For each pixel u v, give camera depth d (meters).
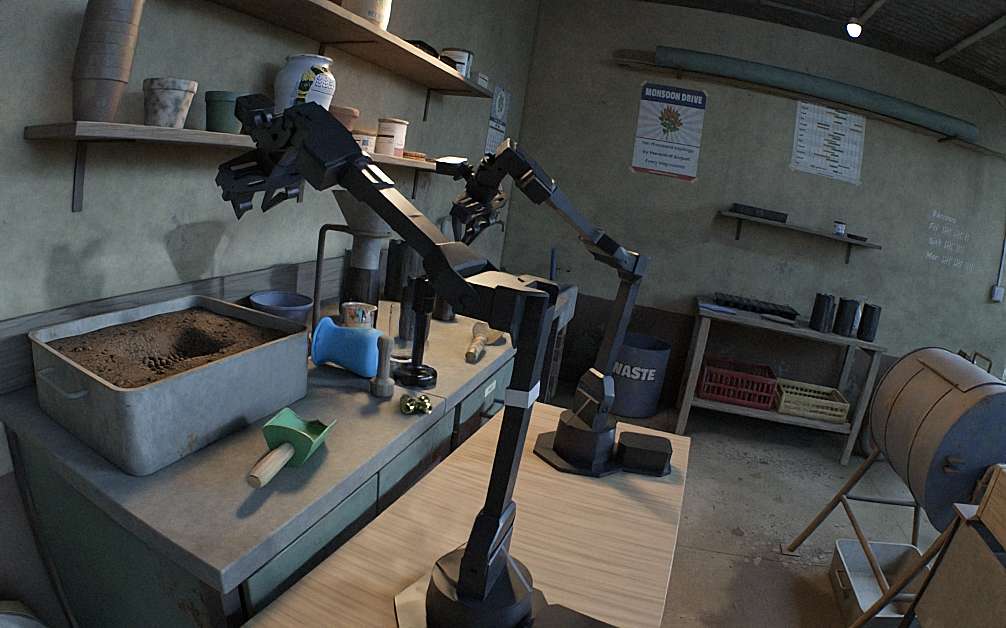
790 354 3.362
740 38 3.132
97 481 0.591
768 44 3.084
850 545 1.771
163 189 1.088
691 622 1.531
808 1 2.812
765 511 2.284
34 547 0.775
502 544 0.607
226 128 1.041
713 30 3.173
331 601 0.621
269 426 0.769
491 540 0.563
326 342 1.172
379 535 0.790
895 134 2.922
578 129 3.538
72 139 0.790
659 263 3.528
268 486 0.712
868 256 3.112
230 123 1.043
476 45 2.642
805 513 2.267
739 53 3.153
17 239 0.725
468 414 1.348
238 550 0.560
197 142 0.896
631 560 0.809
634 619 0.666
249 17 1.191
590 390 1.181
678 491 1.052
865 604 1.551
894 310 3.102
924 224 2.951
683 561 1.883
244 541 0.579
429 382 1.203
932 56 2.721
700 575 1.795
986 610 0.592
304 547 0.695
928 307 3.018
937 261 2.955
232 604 0.564
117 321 0.898
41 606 0.764
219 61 1.145
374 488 0.896
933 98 2.780
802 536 1.917
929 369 1.467
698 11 3.177
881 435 1.612
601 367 1.139
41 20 0.638
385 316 1.734
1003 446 1.095
